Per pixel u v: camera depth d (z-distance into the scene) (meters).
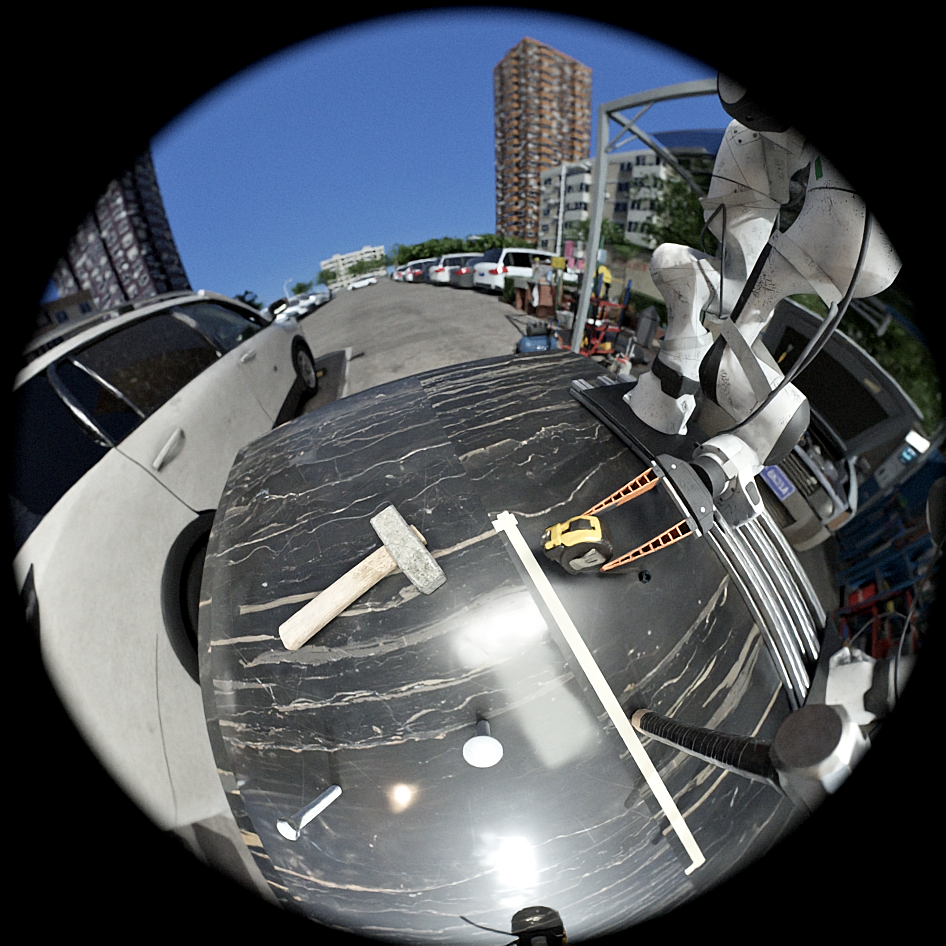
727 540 0.248
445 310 4.523
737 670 0.137
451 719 0.174
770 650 0.124
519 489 0.381
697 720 0.114
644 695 0.167
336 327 4.837
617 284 4.538
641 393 0.419
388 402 0.555
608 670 0.201
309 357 2.140
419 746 0.148
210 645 0.166
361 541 0.323
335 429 0.499
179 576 0.282
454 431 0.475
